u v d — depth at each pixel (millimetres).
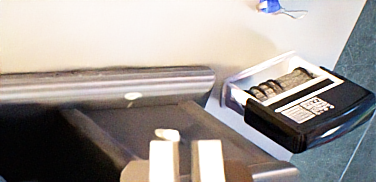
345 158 2721
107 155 432
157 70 515
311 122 533
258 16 558
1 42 440
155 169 183
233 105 581
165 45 519
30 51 455
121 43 494
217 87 576
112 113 484
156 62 523
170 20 508
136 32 497
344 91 561
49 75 462
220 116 598
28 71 463
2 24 433
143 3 486
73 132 453
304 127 529
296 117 538
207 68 544
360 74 2472
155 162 185
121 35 490
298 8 580
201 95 534
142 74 503
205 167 182
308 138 529
